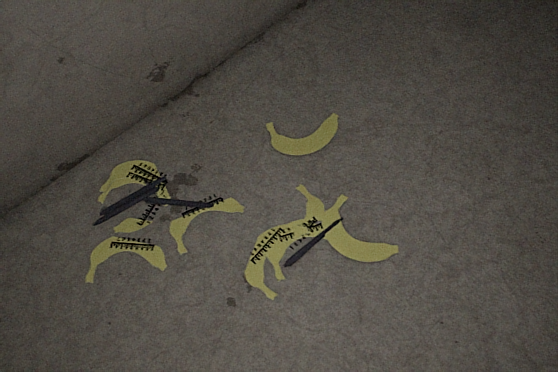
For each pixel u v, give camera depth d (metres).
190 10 1.009
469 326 0.875
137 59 1.001
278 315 0.909
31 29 0.821
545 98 1.056
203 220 1.003
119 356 0.903
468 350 0.859
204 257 0.969
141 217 1.018
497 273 0.910
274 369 0.871
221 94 1.134
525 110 1.048
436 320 0.884
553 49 1.106
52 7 0.820
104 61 0.953
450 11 1.177
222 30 1.106
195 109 1.122
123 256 0.984
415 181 1.000
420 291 0.907
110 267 0.977
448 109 1.065
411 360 0.859
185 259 0.971
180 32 1.029
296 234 0.971
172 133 1.100
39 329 0.938
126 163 1.075
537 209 0.955
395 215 0.973
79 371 0.899
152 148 1.087
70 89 0.945
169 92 1.124
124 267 0.974
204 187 1.035
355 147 1.045
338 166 1.030
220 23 1.088
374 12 1.198
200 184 1.039
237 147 1.070
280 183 1.024
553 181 0.977
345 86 1.114
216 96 1.133
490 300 0.891
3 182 0.989
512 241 0.933
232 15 1.096
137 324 0.925
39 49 0.852
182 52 1.069
